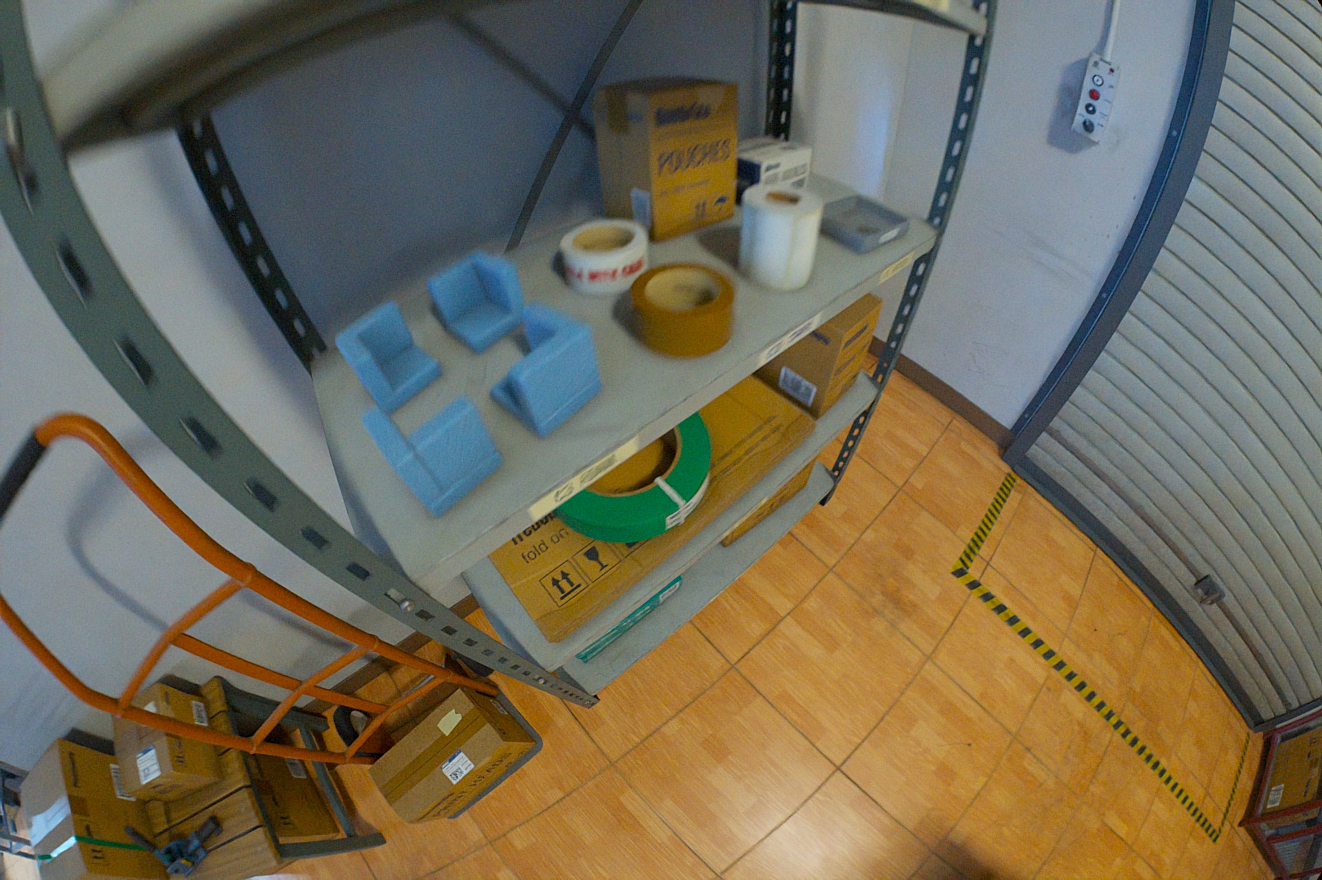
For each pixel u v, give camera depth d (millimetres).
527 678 584
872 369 1697
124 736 349
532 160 563
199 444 140
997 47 662
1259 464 454
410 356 436
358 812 789
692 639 1120
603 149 542
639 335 441
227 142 276
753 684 1032
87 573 321
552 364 340
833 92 829
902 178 1197
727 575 1095
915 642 1043
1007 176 902
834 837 752
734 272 527
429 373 426
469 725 784
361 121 376
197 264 328
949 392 1515
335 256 462
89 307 73
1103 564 1060
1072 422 1071
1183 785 440
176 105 181
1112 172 619
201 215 301
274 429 526
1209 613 675
